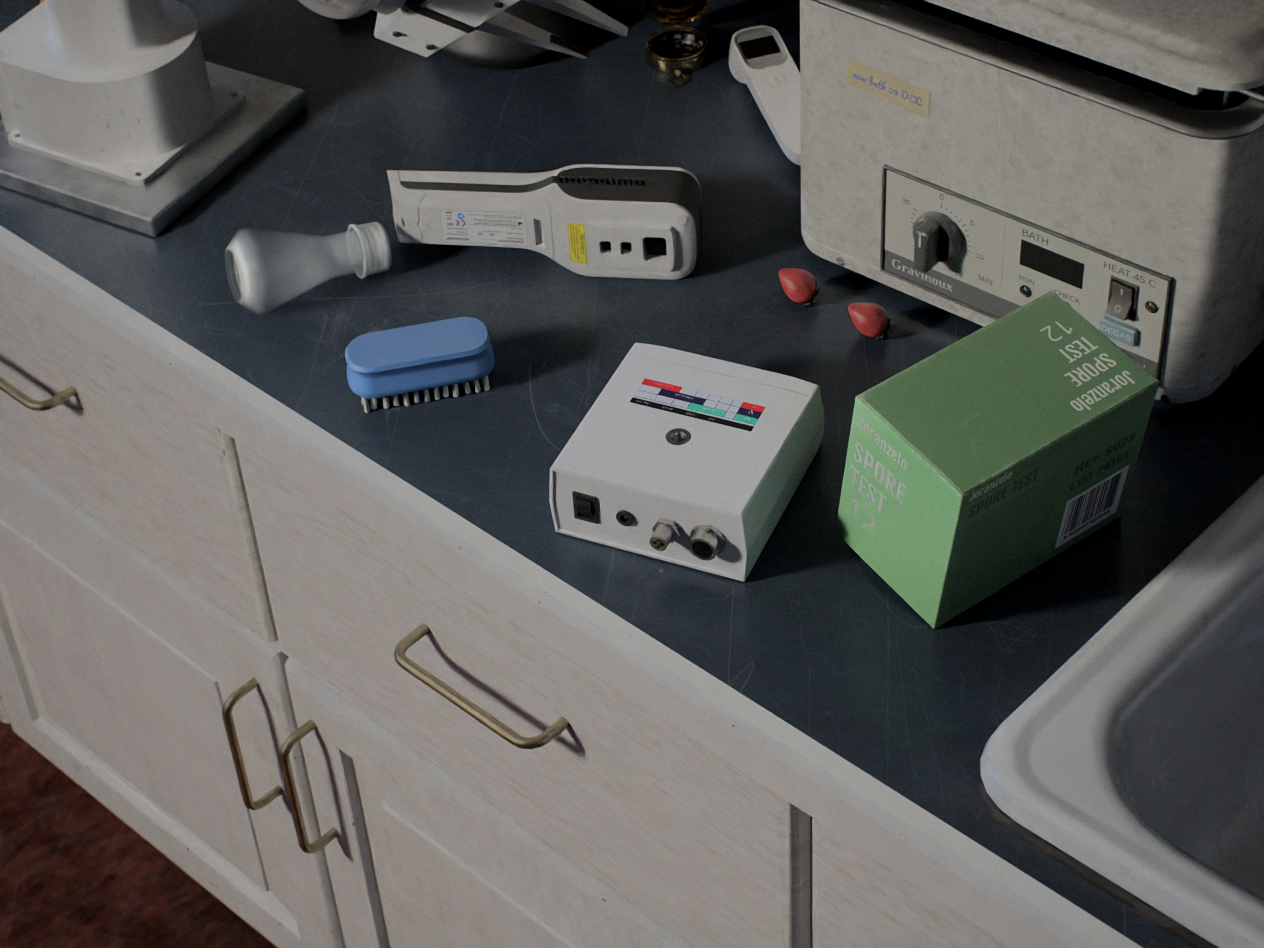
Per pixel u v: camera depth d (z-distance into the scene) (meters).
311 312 1.620
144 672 1.991
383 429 1.525
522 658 1.495
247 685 1.820
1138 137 1.384
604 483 1.398
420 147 1.763
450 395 1.547
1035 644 1.357
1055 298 1.383
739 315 1.595
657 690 1.365
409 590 1.556
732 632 1.376
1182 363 1.468
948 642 1.361
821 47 1.508
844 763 1.298
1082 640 1.358
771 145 1.743
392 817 1.783
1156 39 1.354
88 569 1.972
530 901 1.700
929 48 1.450
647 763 1.453
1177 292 1.434
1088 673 1.317
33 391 1.829
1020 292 1.516
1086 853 1.228
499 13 1.666
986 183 1.483
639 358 1.481
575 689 1.468
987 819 1.264
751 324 1.587
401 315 1.613
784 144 1.706
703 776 1.413
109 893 2.337
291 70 1.851
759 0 1.895
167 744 2.047
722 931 1.503
